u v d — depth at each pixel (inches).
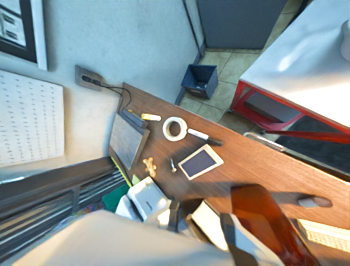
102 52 17.49
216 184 11.33
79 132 22.18
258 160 8.91
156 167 17.58
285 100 10.01
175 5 22.10
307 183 7.28
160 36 23.52
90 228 2.27
